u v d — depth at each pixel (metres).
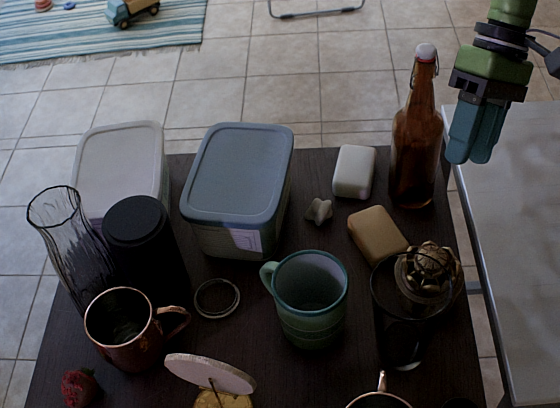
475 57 0.628
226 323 0.789
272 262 0.736
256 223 0.762
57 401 0.731
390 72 2.358
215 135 0.881
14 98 2.485
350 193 0.899
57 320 0.812
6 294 1.807
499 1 0.623
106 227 0.712
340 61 2.433
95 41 2.699
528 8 0.616
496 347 0.768
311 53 2.487
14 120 2.383
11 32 2.850
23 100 2.468
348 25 2.605
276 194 0.791
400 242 0.811
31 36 2.799
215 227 0.792
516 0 0.612
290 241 0.869
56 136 2.286
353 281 0.814
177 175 0.978
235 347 0.764
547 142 0.959
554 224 0.848
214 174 0.828
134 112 2.335
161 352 0.744
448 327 0.754
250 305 0.804
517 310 0.763
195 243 0.882
